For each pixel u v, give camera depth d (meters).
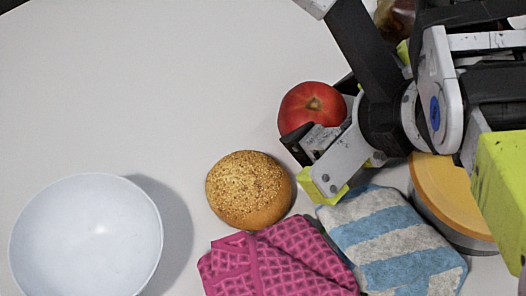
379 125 0.525
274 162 0.625
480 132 0.375
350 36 0.484
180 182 0.645
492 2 0.438
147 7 0.737
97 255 0.603
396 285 0.550
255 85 0.693
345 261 0.581
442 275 0.573
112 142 0.664
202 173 0.649
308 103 0.622
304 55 0.709
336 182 0.536
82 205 0.604
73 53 0.711
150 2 0.740
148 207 0.581
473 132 0.386
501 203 0.343
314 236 0.577
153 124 0.673
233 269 0.574
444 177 0.568
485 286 0.601
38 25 0.726
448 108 0.393
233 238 0.590
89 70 0.701
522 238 0.321
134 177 0.648
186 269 0.608
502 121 0.389
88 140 0.665
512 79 0.391
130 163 0.654
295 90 0.629
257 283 0.553
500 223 0.347
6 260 0.611
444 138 0.403
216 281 0.564
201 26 0.726
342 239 0.578
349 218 0.594
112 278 0.592
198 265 0.594
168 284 0.602
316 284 0.544
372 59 0.501
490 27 0.472
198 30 0.723
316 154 0.558
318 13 0.471
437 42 0.408
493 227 0.357
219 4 0.739
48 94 0.688
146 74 0.699
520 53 0.458
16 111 0.680
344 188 0.547
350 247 0.570
